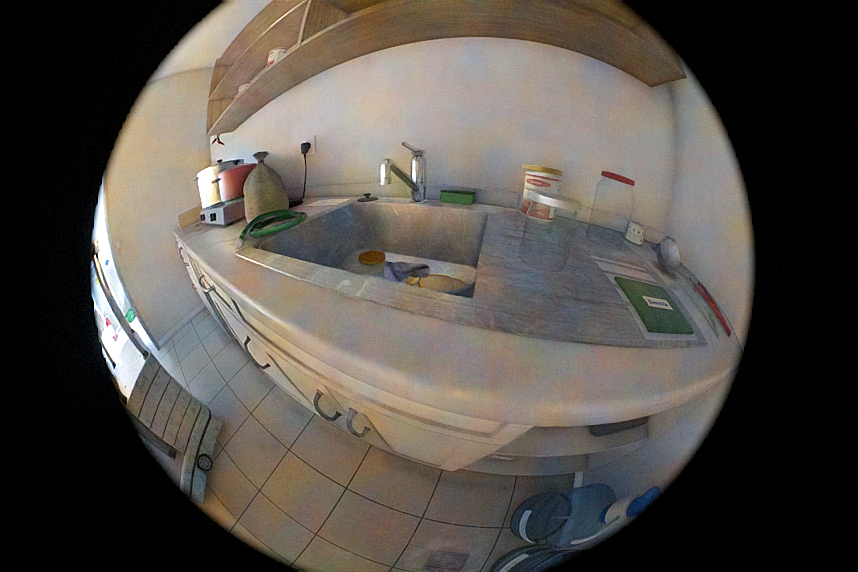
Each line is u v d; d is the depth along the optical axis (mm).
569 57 267
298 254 439
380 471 539
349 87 536
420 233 591
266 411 677
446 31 320
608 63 202
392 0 274
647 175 337
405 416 219
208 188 522
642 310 143
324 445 608
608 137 356
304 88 569
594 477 263
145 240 517
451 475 528
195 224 667
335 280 220
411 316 177
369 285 213
